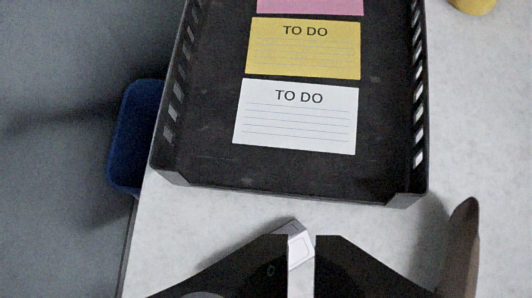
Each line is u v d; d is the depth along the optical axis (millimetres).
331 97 496
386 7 534
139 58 1038
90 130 910
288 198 468
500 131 473
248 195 473
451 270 375
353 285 122
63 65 776
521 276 418
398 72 503
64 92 791
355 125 483
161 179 486
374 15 531
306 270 442
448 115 485
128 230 1145
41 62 704
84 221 913
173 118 509
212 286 118
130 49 1003
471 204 383
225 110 503
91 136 917
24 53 652
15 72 635
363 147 476
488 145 469
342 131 481
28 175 699
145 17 877
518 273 419
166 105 450
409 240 443
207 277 124
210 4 553
